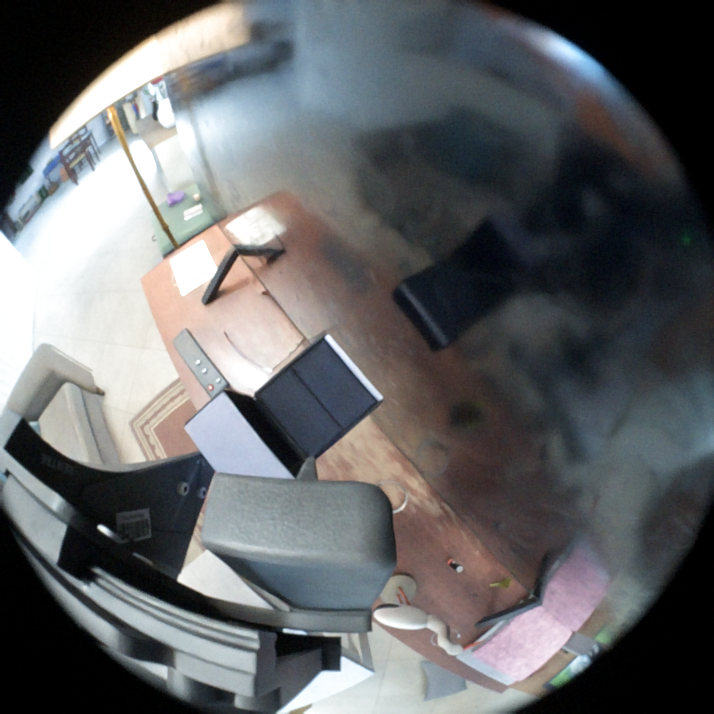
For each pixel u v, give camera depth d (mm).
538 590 270
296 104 102
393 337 196
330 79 76
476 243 91
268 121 131
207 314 563
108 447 1019
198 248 625
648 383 55
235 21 58
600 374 73
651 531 62
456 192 82
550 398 102
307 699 264
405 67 54
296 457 177
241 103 133
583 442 95
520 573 293
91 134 1992
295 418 186
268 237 285
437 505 461
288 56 75
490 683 275
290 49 70
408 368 208
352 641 445
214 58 102
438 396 194
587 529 115
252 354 538
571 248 60
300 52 69
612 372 68
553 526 151
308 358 191
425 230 107
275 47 72
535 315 87
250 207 270
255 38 70
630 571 79
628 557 81
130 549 61
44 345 756
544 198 58
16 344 1055
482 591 395
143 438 1230
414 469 482
